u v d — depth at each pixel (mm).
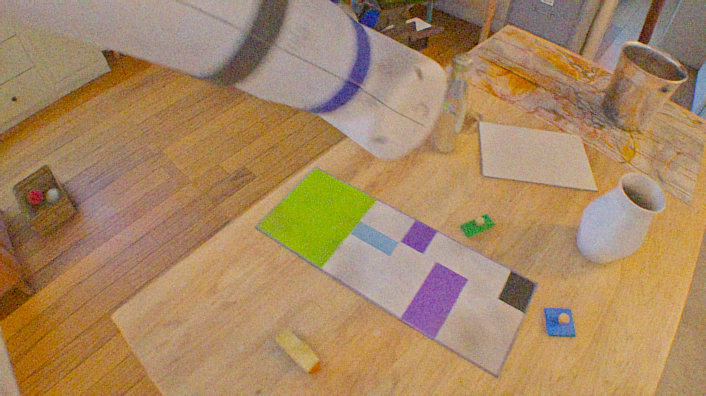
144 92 2383
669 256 746
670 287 699
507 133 978
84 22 143
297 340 622
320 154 2004
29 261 1571
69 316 1415
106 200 1807
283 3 200
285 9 202
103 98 2359
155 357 622
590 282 714
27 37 1984
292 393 593
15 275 1319
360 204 834
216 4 172
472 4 2880
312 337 654
